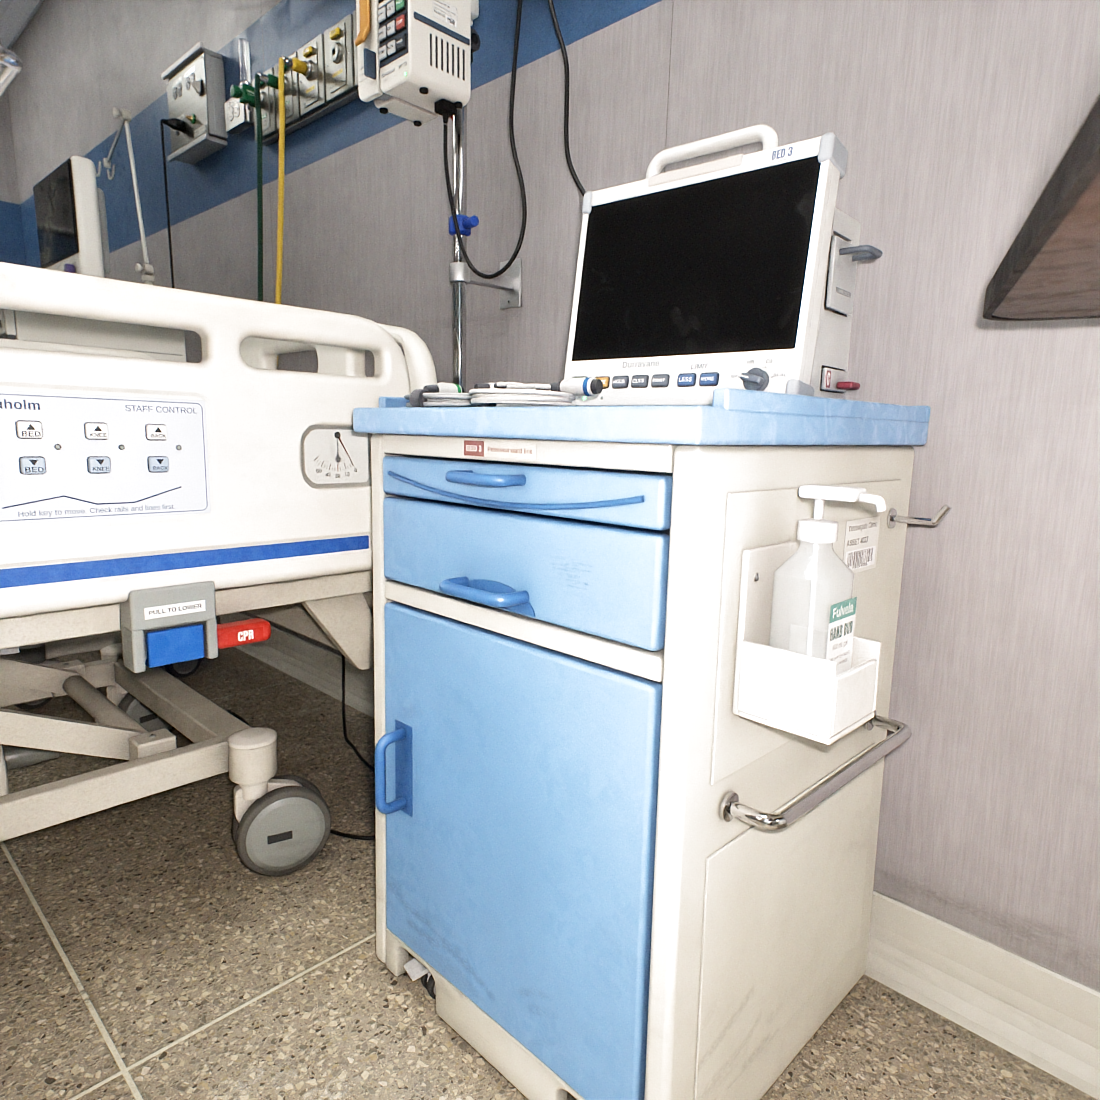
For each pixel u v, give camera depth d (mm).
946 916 1017
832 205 797
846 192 1017
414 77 1198
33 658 1892
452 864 878
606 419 633
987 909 980
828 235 799
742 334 832
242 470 978
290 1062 892
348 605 1298
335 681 2111
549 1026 782
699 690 637
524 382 1484
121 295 858
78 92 3153
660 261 904
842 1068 904
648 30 1211
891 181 977
